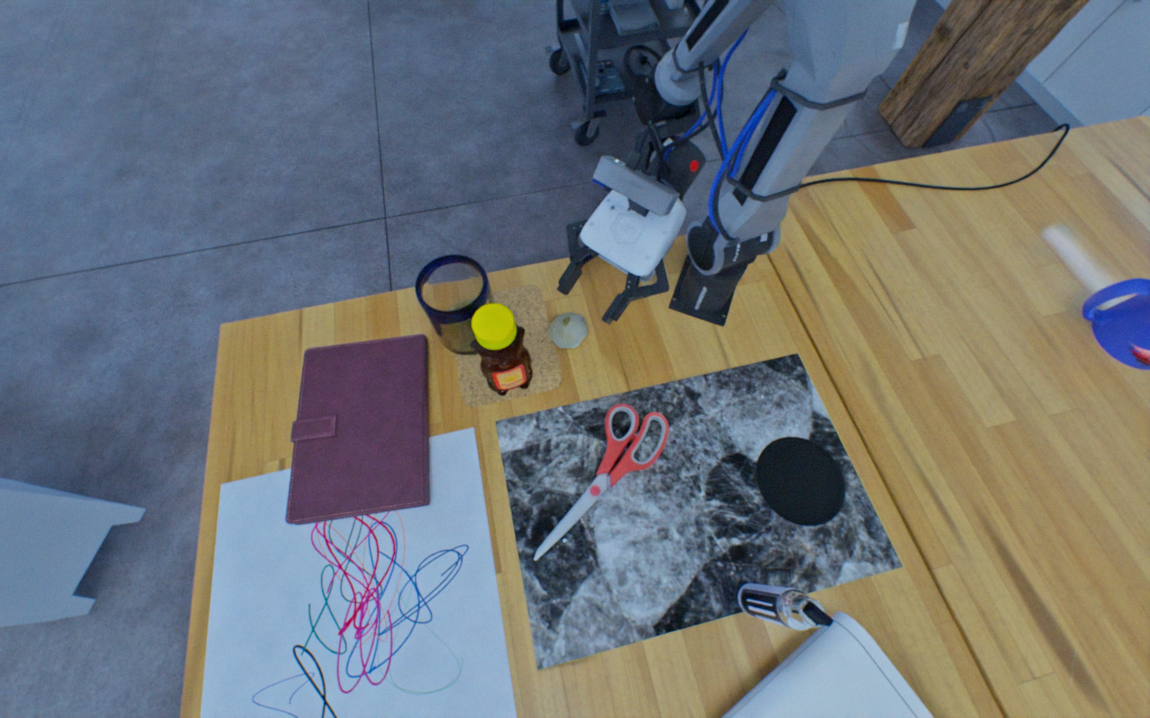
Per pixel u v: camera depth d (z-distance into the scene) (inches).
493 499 20.21
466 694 17.20
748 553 19.21
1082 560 19.23
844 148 82.75
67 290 69.40
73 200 77.01
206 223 74.99
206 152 81.88
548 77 90.96
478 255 72.39
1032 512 20.04
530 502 20.06
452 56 93.71
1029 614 18.38
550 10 100.66
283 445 21.21
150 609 51.44
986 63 68.80
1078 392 22.43
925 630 18.13
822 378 22.71
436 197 77.51
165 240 73.48
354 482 19.82
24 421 60.67
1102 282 25.19
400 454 20.35
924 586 18.80
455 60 93.16
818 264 25.65
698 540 19.42
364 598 18.54
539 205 76.82
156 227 74.60
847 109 13.52
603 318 22.06
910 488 20.46
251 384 22.49
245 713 16.93
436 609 18.38
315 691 17.22
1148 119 30.79
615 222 21.72
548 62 92.97
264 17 99.26
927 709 17.05
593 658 17.70
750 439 21.29
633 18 67.85
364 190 78.14
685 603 18.42
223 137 83.51
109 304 68.37
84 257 72.02
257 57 93.39
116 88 89.19
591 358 23.14
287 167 80.37
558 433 21.38
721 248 19.01
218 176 79.42
